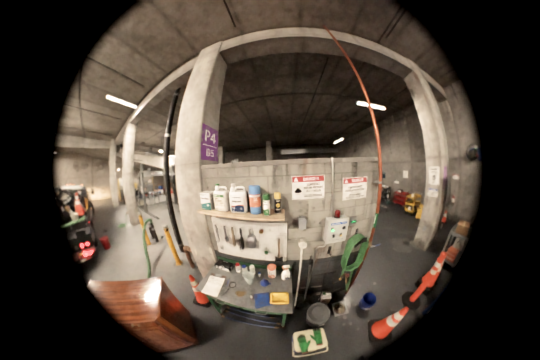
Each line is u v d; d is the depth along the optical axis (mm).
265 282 835
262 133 7998
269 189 1078
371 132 5298
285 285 801
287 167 1046
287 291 715
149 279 385
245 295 670
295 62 1934
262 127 6787
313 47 1152
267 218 848
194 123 1197
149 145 6276
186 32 684
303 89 3077
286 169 1047
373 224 814
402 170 3061
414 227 1291
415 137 2045
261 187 1091
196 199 1203
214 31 891
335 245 962
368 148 5892
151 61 873
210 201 1017
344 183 950
